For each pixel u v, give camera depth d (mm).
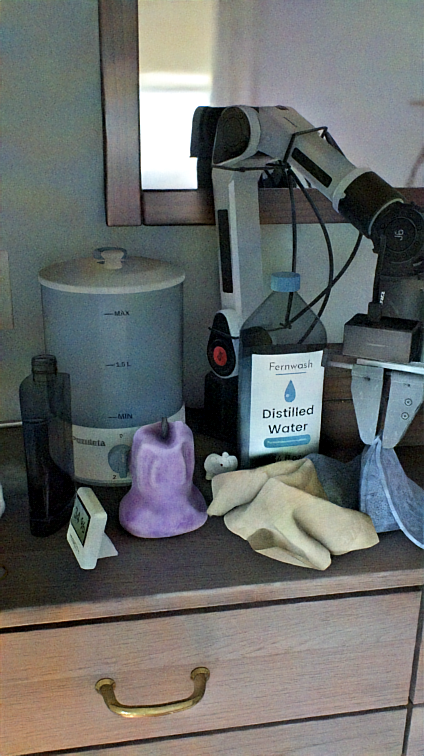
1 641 705
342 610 764
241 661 763
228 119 885
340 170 817
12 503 861
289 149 850
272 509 736
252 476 802
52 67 963
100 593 703
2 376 1088
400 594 770
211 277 1094
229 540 792
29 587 711
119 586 714
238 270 965
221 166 911
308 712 802
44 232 1031
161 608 706
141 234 1055
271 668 773
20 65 956
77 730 756
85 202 1027
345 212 813
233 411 1018
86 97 982
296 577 730
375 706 816
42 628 710
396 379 778
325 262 1116
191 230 1065
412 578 747
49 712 742
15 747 749
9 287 1043
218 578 728
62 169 1007
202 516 812
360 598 763
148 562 752
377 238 777
